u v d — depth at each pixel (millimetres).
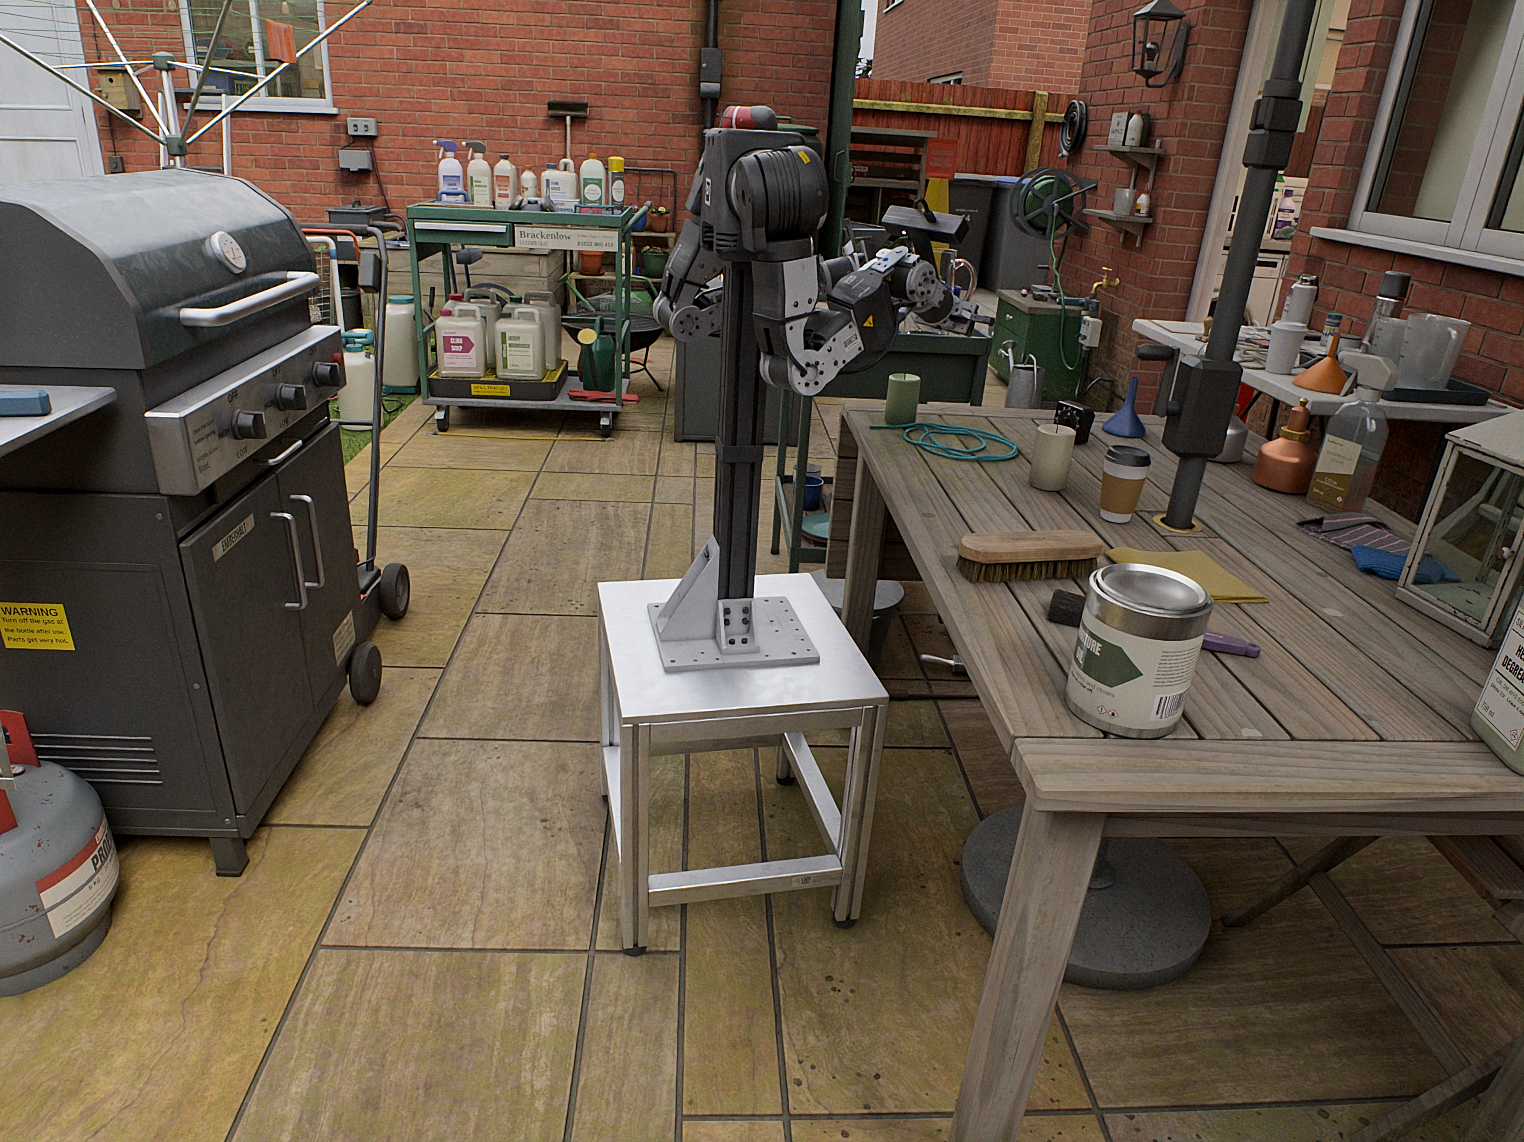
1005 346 5055
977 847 1773
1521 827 956
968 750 2161
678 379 4032
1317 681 1015
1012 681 983
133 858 1696
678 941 1604
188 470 1351
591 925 1625
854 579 2057
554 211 3781
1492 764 885
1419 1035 1351
